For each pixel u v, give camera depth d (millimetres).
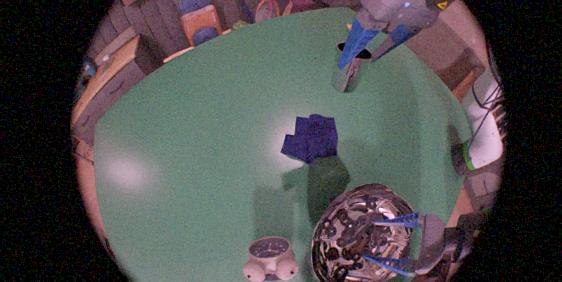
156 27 745
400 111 494
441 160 414
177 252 259
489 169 656
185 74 514
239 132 420
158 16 689
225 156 388
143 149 371
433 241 150
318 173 384
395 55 669
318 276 210
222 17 1075
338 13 837
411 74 612
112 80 499
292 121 445
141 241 244
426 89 578
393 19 101
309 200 353
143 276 183
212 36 938
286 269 191
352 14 862
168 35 875
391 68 607
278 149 406
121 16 437
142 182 326
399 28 150
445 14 963
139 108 436
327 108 473
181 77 506
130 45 590
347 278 232
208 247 281
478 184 822
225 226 311
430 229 175
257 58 560
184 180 349
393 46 181
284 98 480
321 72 544
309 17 760
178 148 385
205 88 484
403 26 143
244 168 378
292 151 391
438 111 522
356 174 386
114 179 306
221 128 422
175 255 254
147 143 381
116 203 273
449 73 1420
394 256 238
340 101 489
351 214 323
